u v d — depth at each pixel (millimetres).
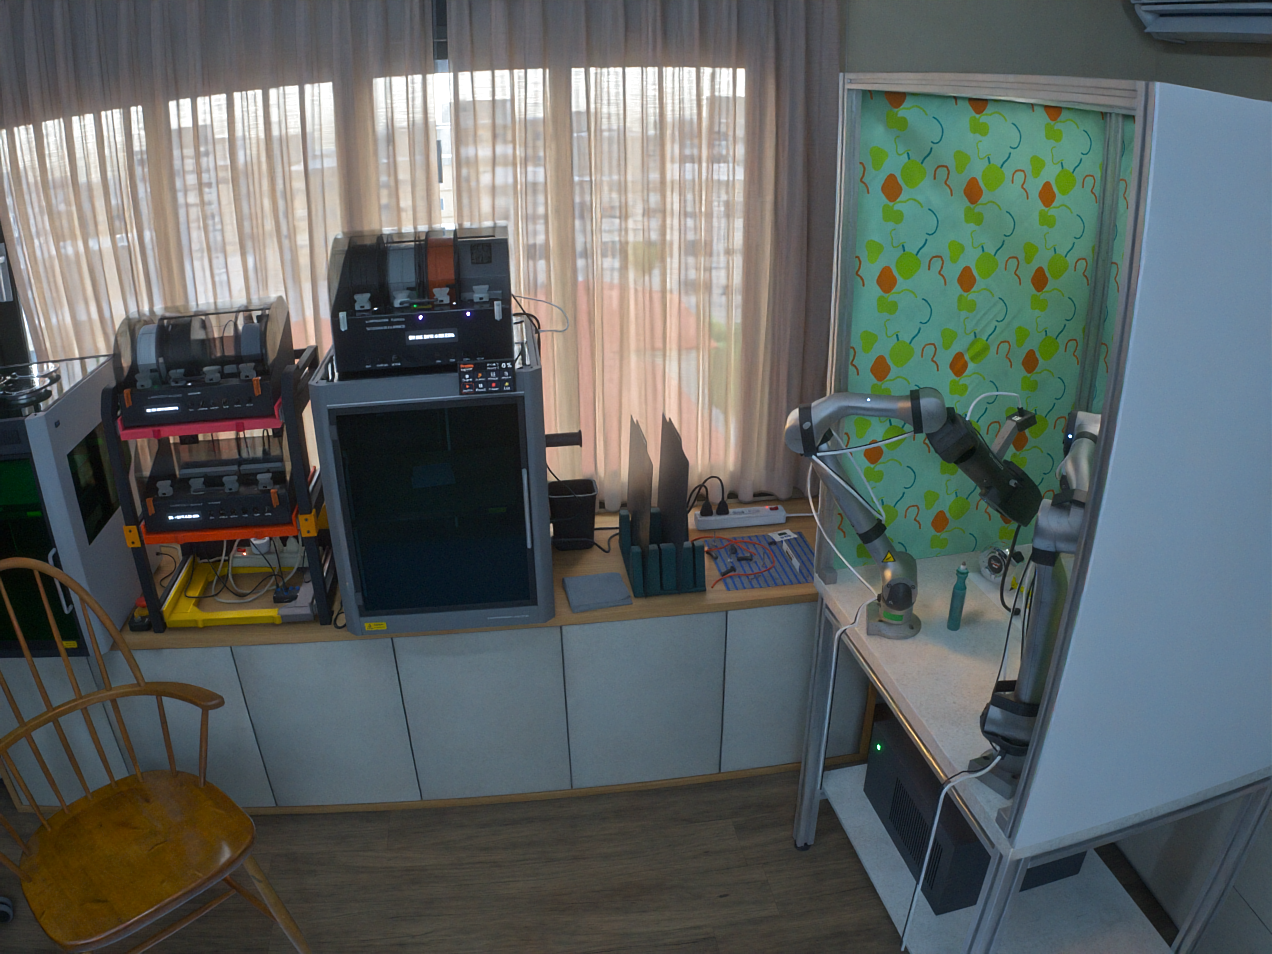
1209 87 2249
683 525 2220
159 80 1976
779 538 2574
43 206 2092
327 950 1908
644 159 2299
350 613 2062
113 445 1898
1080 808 1199
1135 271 890
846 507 1677
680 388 2547
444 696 2258
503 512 2106
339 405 1867
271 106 2061
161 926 1908
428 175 2215
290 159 2180
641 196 2366
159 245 2186
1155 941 1609
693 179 2317
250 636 2103
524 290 2424
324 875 2131
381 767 2315
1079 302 1854
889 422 1869
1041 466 1995
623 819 2368
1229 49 2132
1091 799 1197
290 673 2163
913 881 1847
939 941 1686
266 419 1947
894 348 1806
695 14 2156
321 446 1905
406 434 2436
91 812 1693
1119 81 861
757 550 2522
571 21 2108
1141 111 837
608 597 2279
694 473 2634
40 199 2077
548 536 2085
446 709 2274
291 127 2153
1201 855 1743
